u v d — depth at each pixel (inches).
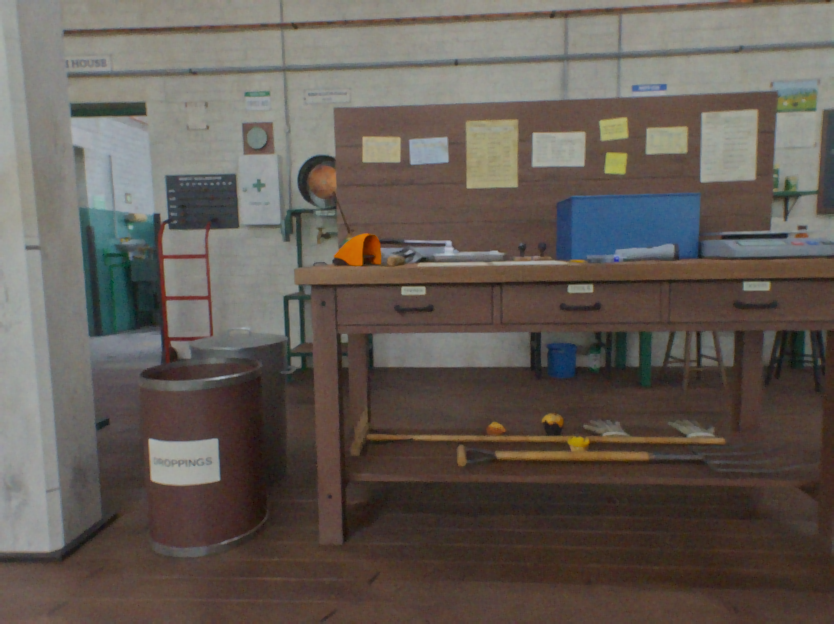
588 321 66.78
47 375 68.52
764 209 87.26
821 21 160.58
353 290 68.17
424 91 169.17
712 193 87.49
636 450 80.50
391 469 74.93
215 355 84.41
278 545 71.64
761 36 161.90
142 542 73.25
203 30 171.45
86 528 75.15
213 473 69.06
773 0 157.66
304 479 91.98
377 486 88.71
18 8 64.82
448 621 56.56
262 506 75.53
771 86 162.54
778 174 160.43
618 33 164.14
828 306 64.92
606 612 57.65
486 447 82.56
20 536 70.04
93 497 76.56
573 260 72.60
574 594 60.62
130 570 66.89
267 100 172.21
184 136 175.08
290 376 161.33
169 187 176.20
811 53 161.56
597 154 87.95
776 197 166.03
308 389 151.67
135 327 286.71
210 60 172.23
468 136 88.88
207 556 69.51
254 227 176.61
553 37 165.35
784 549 69.13
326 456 70.28
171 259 179.32
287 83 171.47
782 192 158.24
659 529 74.12
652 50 161.49
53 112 69.89
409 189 90.31
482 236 90.34
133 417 129.05
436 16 163.55
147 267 275.50
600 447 81.87
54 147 69.93
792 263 62.97
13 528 69.99
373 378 163.28
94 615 58.87
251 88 172.30
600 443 83.53
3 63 64.21
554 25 165.00
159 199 177.59
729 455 76.62
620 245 76.56
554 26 165.03
